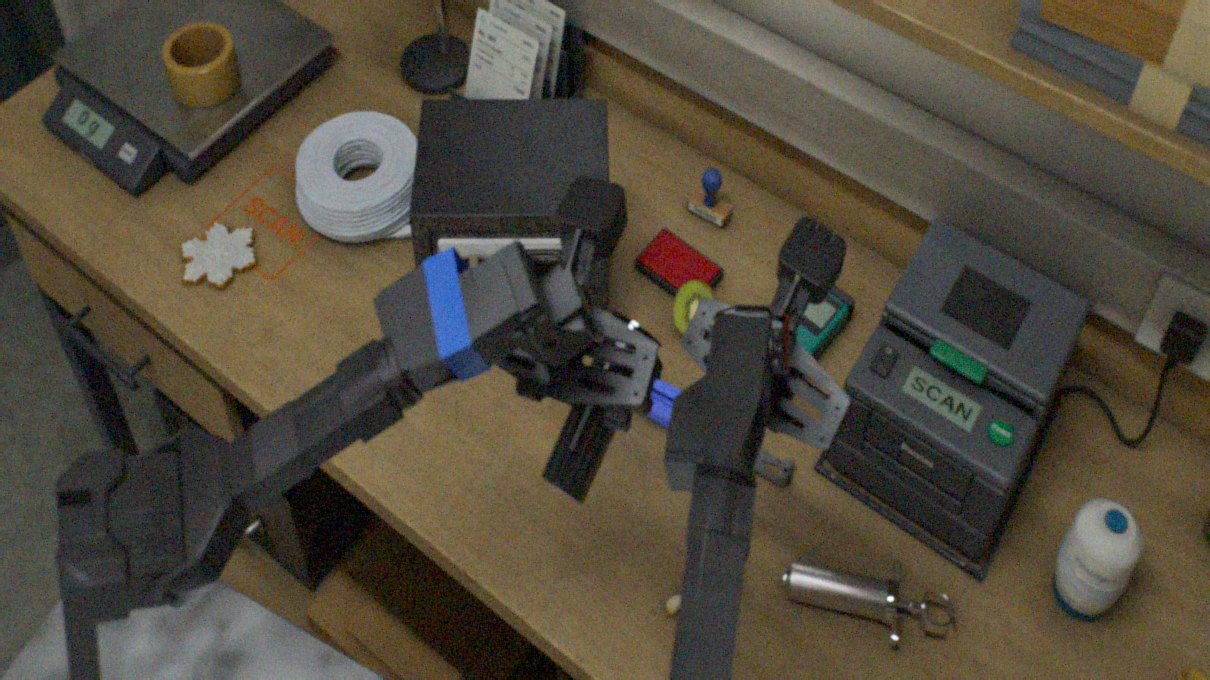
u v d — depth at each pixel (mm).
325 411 786
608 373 858
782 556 1209
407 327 776
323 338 1366
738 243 1470
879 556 1211
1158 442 1304
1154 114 922
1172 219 1212
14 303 2609
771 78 1388
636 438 1292
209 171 1527
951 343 1181
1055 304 1213
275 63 1581
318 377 1332
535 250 1272
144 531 783
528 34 1505
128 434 1971
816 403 934
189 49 1555
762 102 1416
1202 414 1287
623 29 1500
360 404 772
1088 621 1170
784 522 1233
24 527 2275
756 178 1528
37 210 1479
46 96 1607
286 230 1467
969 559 1211
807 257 921
